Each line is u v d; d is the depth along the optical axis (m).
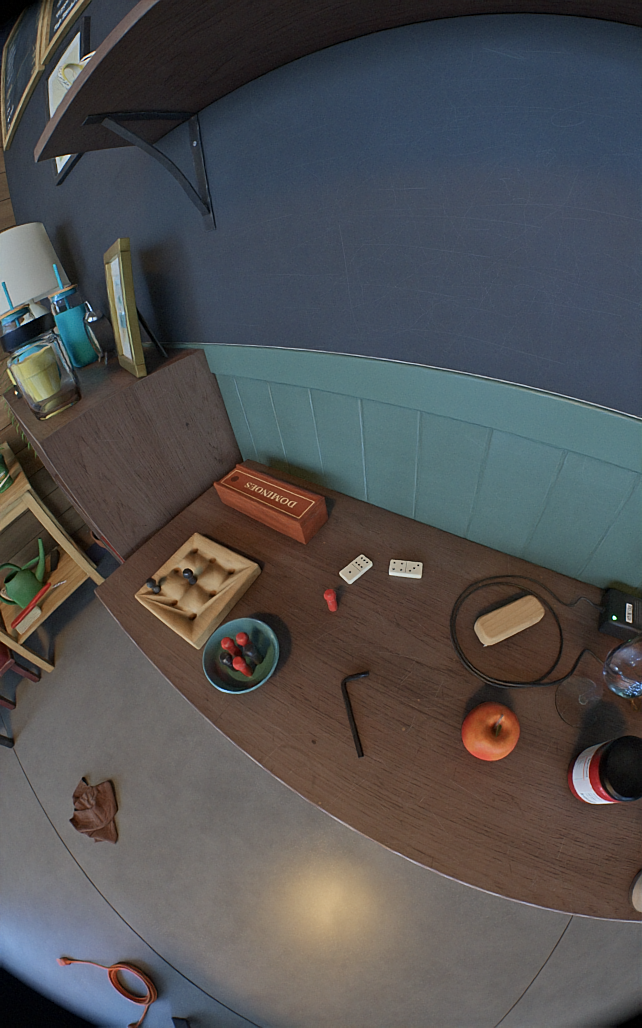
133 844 0.630
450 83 0.157
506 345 0.306
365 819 0.246
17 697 0.966
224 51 0.135
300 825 0.750
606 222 0.183
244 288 0.432
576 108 0.127
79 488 0.431
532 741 0.285
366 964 0.382
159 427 0.532
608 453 0.300
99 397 0.444
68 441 0.396
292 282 0.387
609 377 0.264
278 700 0.348
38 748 0.816
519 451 0.371
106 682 1.094
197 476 0.642
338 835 0.725
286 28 0.118
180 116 0.247
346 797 0.264
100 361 0.655
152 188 0.374
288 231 0.340
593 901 0.132
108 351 0.618
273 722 0.328
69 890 0.406
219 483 0.580
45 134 0.152
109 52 0.075
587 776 0.212
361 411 0.470
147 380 0.482
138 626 0.423
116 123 0.190
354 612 0.432
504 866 0.191
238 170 0.305
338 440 0.532
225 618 0.434
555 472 0.361
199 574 0.467
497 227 0.237
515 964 0.308
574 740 0.275
